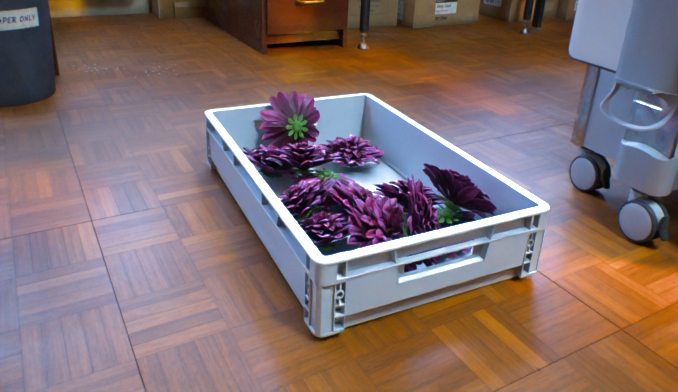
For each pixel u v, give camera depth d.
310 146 1.064
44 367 0.693
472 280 0.858
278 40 2.158
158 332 0.757
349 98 1.308
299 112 1.231
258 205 0.903
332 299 0.732
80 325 0.762
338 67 2.012
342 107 1.308
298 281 0.778
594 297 0.871
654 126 0.896
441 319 0.808
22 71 1.487
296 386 0.684
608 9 0.968
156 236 0.968
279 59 2.075
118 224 0.997
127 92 1.654
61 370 0.689
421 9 2.692
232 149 1.001
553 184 1.226
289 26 2.121
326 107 1.289
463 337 0.776
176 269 0.886
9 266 0.873
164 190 1.120
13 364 0.695
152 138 1.354
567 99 1.792
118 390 0.666
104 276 0.861
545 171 1.286
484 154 1.359
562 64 2.204
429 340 0.768
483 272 0.845
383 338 0.767
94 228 0.982
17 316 0.772
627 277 0.923
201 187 1.138
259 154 1.122
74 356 0.711
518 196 0.906
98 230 0.977
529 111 1.667
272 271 0.893
